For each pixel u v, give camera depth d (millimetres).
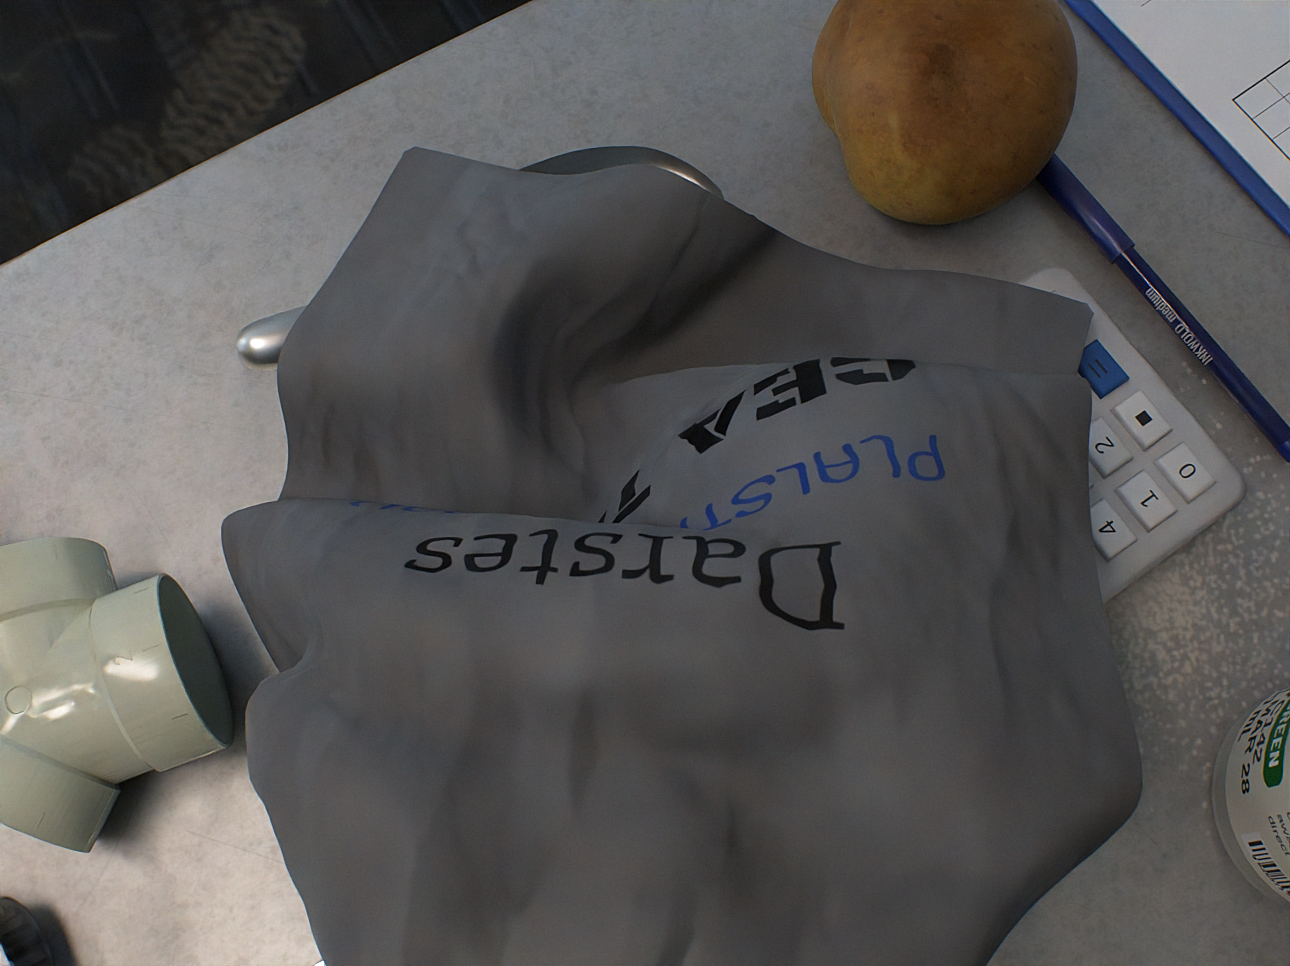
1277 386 483
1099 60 522
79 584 424
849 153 466
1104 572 450
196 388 490
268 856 444
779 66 523
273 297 499
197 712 410
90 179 1486
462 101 521
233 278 502
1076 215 495
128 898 441
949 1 446
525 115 519
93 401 489
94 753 409
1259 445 477
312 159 515
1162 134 512
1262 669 455
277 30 1535
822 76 481
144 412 488
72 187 1484
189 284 501
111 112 1510
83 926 438
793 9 530
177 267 503
